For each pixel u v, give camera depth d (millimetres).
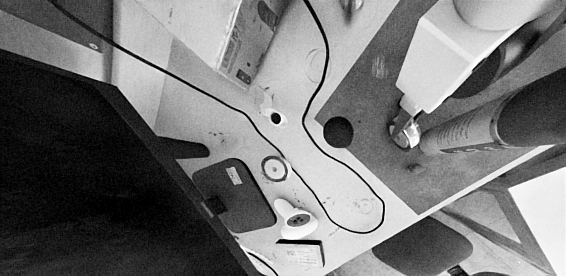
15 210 130
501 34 66
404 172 263
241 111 272
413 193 276
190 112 297
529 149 219
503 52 70
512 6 59
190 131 313
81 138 166
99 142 175
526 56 76
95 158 170
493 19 63
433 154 224
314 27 212
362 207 310
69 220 147
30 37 202
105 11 218
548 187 286
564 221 304
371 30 202
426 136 212
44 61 217
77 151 161
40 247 133
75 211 150
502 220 990
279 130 278
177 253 205
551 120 80
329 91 238
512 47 70
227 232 275
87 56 233
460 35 69
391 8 191
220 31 180
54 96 161
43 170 144
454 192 261
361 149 261
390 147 251
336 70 225
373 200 299
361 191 296
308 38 217
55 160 150
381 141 250
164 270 190
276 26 213
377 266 1361
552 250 331
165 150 226
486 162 235
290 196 333
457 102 212
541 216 308
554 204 295
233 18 176
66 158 155
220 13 173
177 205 220
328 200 319
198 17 179
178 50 257
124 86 255
